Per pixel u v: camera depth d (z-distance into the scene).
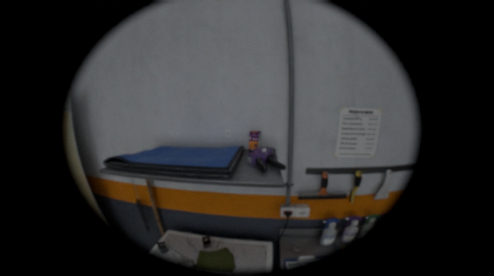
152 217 0.993
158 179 0.473
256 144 0.727
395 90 0.639
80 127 0.950
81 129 0.951
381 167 0.710
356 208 0.772
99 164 0.978
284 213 0.788
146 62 0.790
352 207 0.774
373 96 0.663
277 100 0.732
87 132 0.945
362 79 0.657
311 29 0.649
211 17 0.700
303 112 0.725
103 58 0.826
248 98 0.750
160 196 0.940
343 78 0.670
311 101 0.711
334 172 0.751
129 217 1.038
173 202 0.933
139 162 0.510
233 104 0.765
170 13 0.721
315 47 0.663
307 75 0.692
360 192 0.753
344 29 0.624
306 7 0.628
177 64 0.768
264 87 0.730
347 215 0.787
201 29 0.718
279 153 0.778
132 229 1.069
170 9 0.717
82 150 0.987
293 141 0.757
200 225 0.940
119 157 0.516
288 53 0.686
